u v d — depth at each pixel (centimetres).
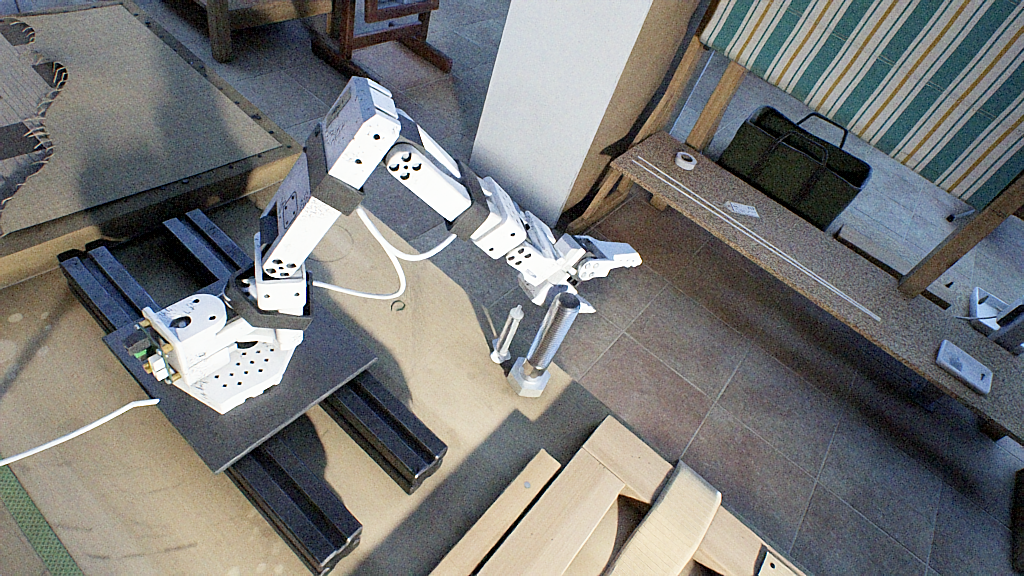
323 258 63.1
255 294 42.8
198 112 66.0
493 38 265.3
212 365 43.7
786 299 187.5
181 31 202.9
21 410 44.3
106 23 73.5
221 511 43.3
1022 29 110.5
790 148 174.5
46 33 68.7
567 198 172.8
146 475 43.6
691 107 270.4
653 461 53.8
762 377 160.0
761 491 134.1
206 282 55.2
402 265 65.5
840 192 171.1
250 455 42.8
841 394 163.7
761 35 140.1
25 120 58.0
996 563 137.1
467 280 155.9
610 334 156.0
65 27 70.6
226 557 41.3
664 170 163.4
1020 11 109.5
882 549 131.6
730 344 165.8
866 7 125.0
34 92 61.3
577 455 52.1
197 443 41.7
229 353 45.7
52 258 50.3
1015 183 126.7
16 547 38.2
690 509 51.1
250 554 41.9
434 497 48.4
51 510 40.3
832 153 186.6
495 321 63.4
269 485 41.7
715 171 171.0
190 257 54.6
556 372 60.8
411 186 36.6
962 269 233.8
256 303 42.7
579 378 143.2
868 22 126.1
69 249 51.0
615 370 147.8
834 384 165.8
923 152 130.6
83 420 45.0
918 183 281.9
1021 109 116.3
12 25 68.5
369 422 47.1
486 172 186.6
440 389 55.7
